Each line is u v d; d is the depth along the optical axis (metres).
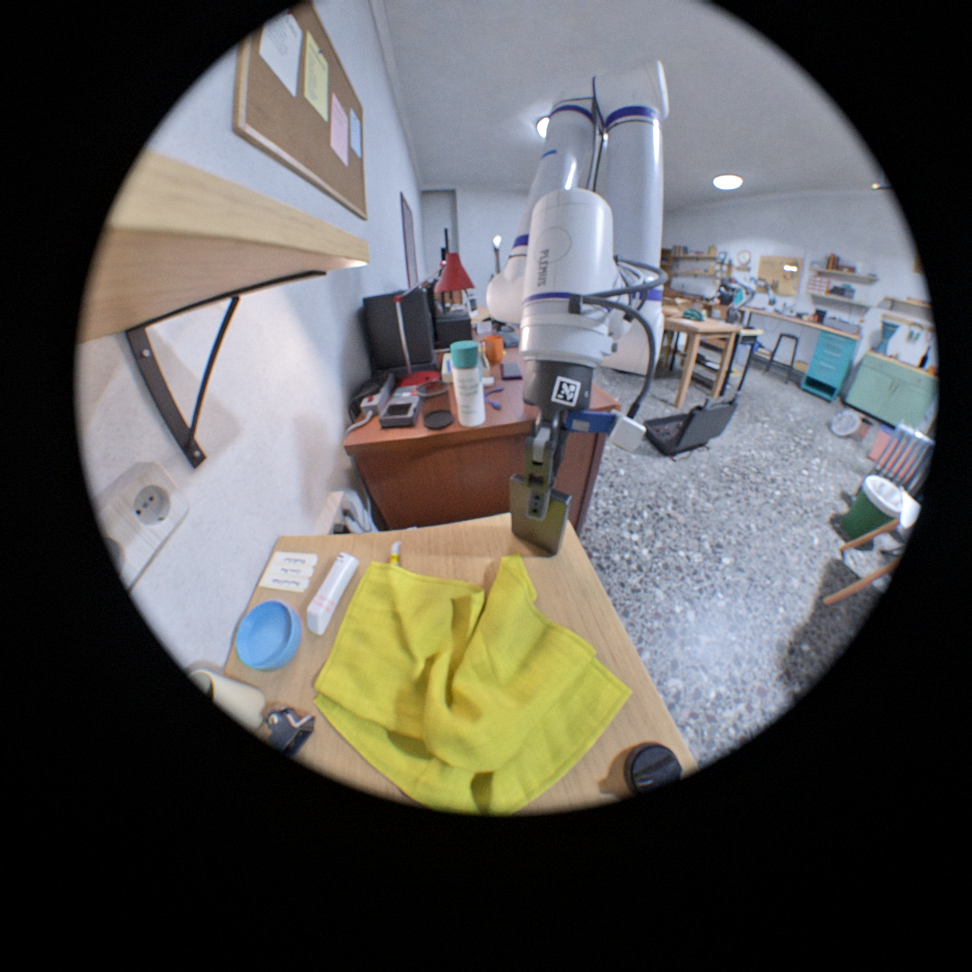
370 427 0.582
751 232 2.665
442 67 0.998
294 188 0.377
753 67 0.555
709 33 0.472
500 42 0.819
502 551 0.294
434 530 0.325
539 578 0.256
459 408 0.568
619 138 0.357
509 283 0.402
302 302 0.461
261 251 0.063
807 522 0.733
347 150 0.599
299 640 0.153
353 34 0.402
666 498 1.122
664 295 4.566
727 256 3.224
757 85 0.671
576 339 0.214
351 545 0.287
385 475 0.588
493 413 0.637
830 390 1.844
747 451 1.333
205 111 0.114
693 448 1.459
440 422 0.569
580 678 0.147
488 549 0.298
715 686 0.345
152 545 0.083
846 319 1.618
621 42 0.728
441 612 0.209
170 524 0.108
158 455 0.127
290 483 0.356
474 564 0.277
